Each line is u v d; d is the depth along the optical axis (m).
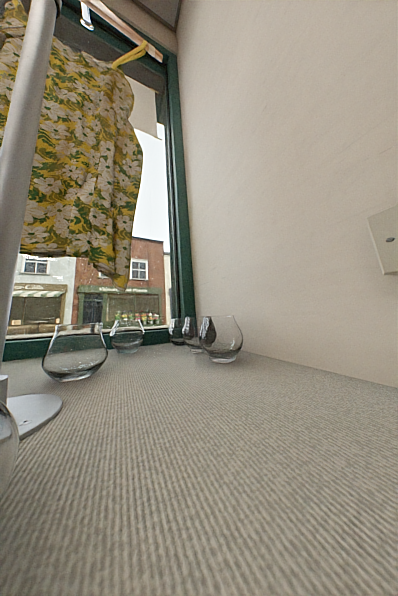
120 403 0.171
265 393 0.178
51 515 0.074
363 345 0.202
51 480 0.090
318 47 0.255
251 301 0.377
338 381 0.200
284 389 0.185
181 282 0.665
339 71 0.230
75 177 0.325
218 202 0.514
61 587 0.054
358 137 0.210
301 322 0.272
